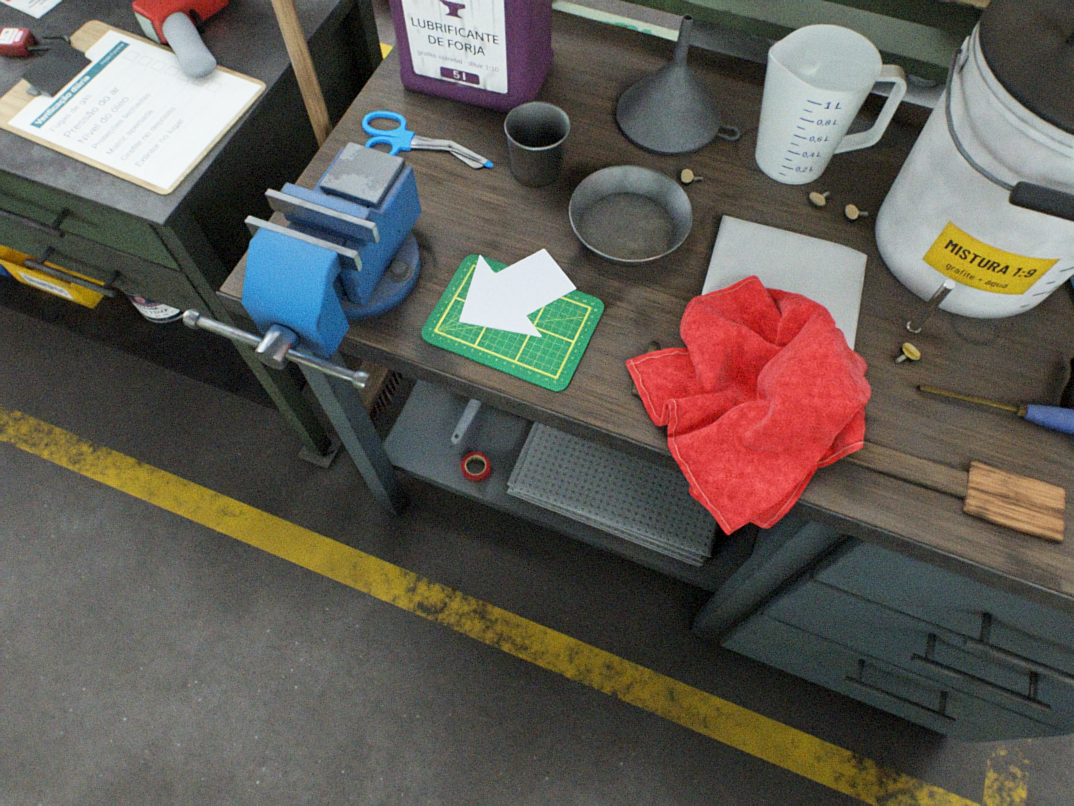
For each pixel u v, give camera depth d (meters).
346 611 1.580
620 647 1.549
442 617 1.575
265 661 1.534
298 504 1.686
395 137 0.992
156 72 1.079
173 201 0.976
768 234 0.917
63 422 1.776
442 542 1.648
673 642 1.553
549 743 1.467
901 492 0.777
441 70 0.985
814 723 1.485
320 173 0.972
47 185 0.990
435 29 0.931
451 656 1.539
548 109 0.932
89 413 1.787
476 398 0.863
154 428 1.769
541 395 0.827
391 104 1.029
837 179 0.971
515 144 0.902
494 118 1.018
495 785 1.433
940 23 0.947
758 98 1.037
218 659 1.535
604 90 1.043
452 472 1.520
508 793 1.427
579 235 0.885
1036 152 0.672
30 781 1.434
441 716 1.488
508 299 0.879
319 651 1.543
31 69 1.051
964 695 1.151
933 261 0.835
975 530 0.759
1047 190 0.656
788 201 0.954
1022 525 0.752
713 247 0.920
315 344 0.794
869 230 0.933
